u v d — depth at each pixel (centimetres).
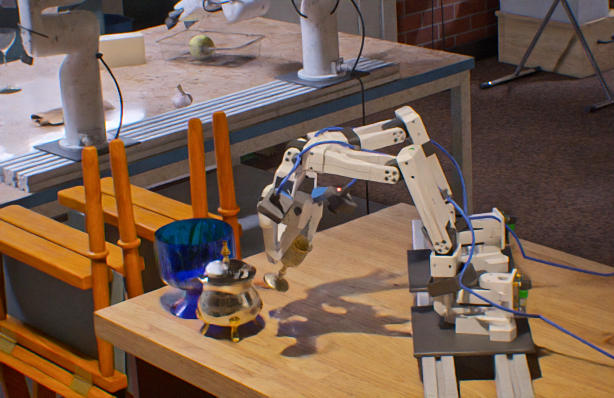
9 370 280.3
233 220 264.8
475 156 596.7
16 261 277.0
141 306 238.1
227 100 395.7
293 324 228.5
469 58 437.9
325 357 217.2
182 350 222.0
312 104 401.0
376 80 415.4
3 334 278.4
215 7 434.4
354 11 678.0
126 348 232.2
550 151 597.4
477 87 689.6
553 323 211.1
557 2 667.9
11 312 282.0
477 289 209.5
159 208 278.8
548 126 628.3
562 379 206.6
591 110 642.1
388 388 207.0
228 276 221.6
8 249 266.0
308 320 229.6
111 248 260.7
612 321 223.2
